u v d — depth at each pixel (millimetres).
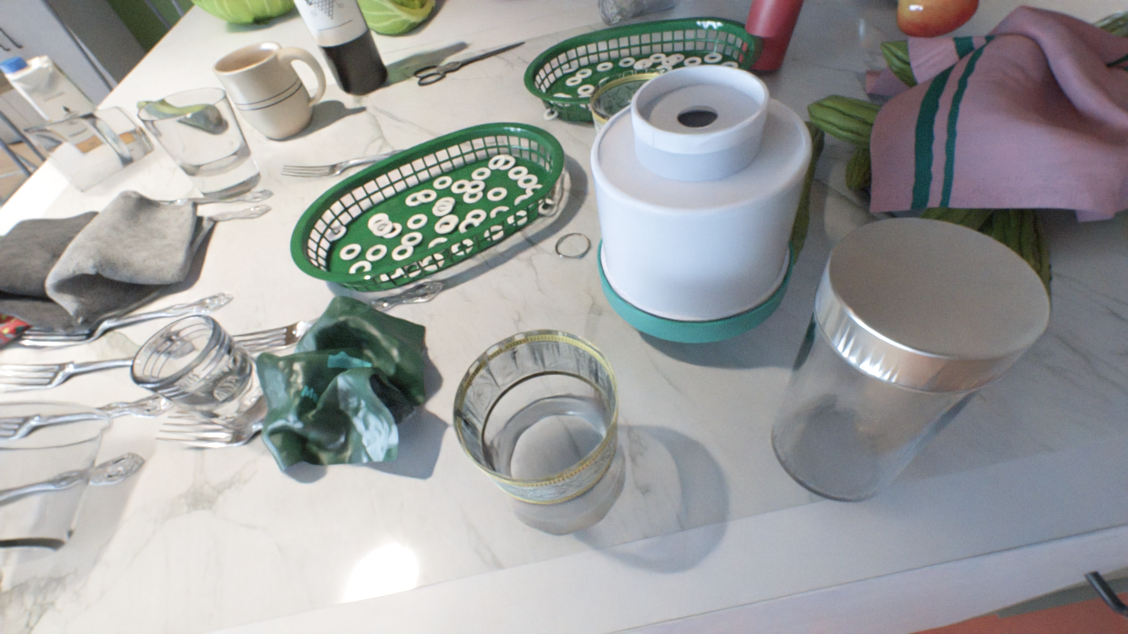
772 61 564
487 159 551
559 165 466
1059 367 307
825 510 277
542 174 519
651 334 335
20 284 452
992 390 305
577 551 283
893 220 205
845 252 198
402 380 363
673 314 318
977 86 336
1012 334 165
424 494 318
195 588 303
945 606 517
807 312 361
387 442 316
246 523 324
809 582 257
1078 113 334
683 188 264
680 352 356
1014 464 277
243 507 332
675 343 362
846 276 191
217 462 358
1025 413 293
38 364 445
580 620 262
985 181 330
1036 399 297
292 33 935
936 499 272
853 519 272
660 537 281
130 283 492
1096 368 303
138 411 396
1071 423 286
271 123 635
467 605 274
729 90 284
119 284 482
